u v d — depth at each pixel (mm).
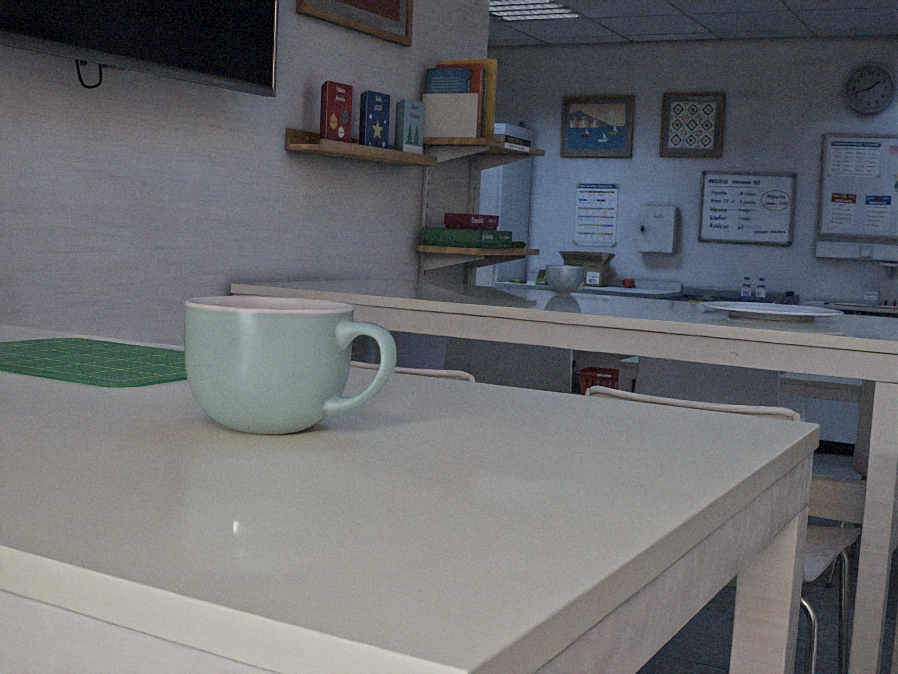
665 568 557
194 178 2313
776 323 2000
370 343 2995
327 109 2561
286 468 657
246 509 561
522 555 504
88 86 1984
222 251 2415
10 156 1890
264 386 723
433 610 426
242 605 421
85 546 485
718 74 7175
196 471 638
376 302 2235
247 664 420
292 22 2562
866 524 1785
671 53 7309
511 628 411
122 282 2156
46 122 1952
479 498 607
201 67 2142
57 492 575
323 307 815
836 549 1926
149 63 2012
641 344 1961
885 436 1762
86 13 1871
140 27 1987
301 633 401
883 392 1759
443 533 534
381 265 3010
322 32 2671
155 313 2246
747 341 1865
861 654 1800
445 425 824
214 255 2393
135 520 530
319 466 667
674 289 7378
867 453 3997
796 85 6950
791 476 835
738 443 804
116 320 2150
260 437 746
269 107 2515
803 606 1791
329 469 660
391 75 2968
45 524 515
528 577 472
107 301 2125
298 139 2604
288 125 2585
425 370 1974
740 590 901
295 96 2598
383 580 459
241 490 599
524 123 7829
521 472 677
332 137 2589
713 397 2793
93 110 2048
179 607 429
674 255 7395
